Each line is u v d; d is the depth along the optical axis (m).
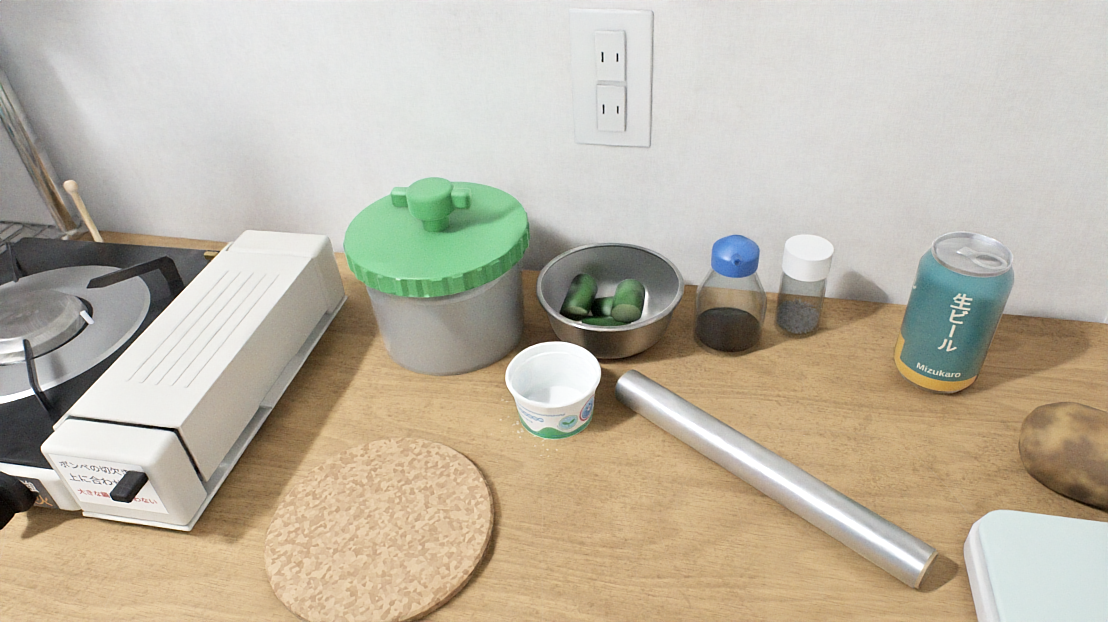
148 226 0.898
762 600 0.492
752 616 0.484
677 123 0.672
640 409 0.609
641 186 0.718
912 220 0.677
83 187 0.883
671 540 0.531
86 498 0.540
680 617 0.486
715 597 0.496
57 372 0.609
